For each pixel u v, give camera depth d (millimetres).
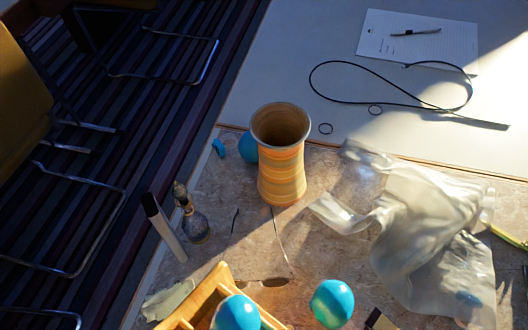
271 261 634
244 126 811
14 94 1010
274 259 636
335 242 651
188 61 2072
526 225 662
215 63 2058
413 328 569
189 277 622
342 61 920
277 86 880
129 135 1774
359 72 901
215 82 1972
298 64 923
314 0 1079
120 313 1309
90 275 1389
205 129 1786
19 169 1675
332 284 522
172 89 1947
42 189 1611
